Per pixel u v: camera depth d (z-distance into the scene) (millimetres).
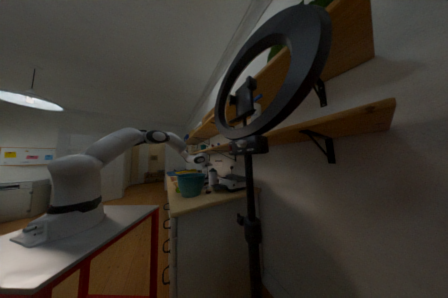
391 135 315
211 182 794
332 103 428
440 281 257
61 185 354
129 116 2512
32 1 695
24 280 219
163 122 2960
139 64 1166
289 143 565
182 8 743
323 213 447
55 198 356
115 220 436
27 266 249
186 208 454
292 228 553
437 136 262
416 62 285
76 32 866
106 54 1049
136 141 534
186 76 1349
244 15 783
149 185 3528
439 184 259
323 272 444
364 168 357
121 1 704
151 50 1021
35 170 1858
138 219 444
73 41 930
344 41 291
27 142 1844
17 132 1803
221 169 1253
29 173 1824
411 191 289
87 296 536
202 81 1441
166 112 2347
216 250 523
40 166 1889
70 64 1148
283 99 156
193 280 452
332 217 423
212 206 536
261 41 199
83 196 387
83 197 387
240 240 608
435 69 265
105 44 960
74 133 1986
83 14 762
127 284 705
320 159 458
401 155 302
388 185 318
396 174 308
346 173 392
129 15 773
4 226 1394
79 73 1266
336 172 415
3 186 1556
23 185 1605
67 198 362
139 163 3903
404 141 298
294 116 553
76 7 727
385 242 321
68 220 357
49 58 1076
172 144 689
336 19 244
